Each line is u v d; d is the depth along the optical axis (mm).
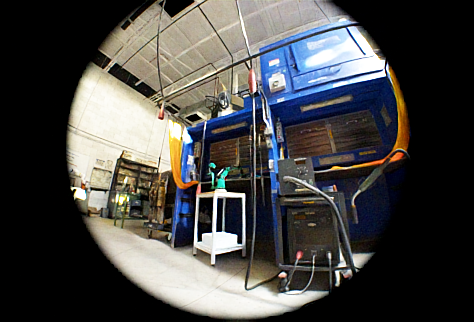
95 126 4685
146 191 5736
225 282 1015
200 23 4561
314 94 1767
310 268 843
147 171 6091
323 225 971
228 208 2843
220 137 2891
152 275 1014
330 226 949
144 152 6340
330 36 1867
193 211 2388
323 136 2066
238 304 724
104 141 4919
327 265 874
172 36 4917
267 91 2061
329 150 1968
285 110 2084
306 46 1998
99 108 4868
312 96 1802
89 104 4535
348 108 1998
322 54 1835
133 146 5926
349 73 1586
